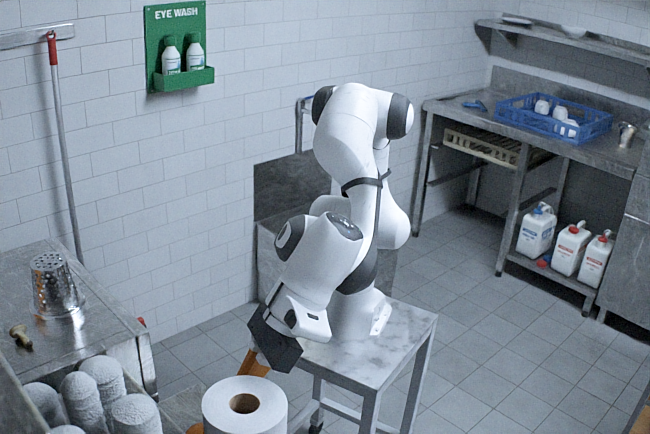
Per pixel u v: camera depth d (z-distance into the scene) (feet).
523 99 11.223
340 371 4.766
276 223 9.348
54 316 3.488
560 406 7.603
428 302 9.877
